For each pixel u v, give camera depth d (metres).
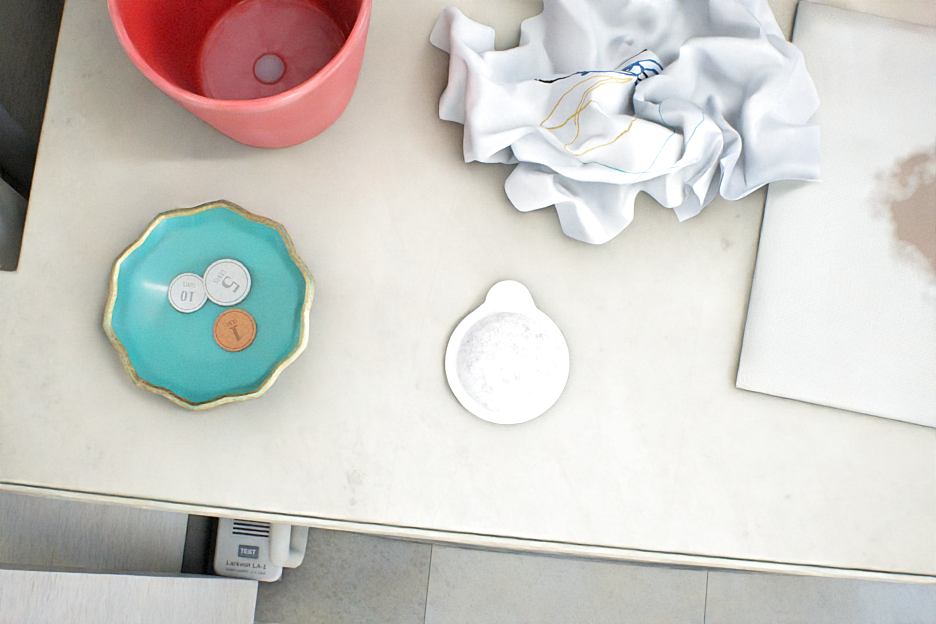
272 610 1.472
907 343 0.591
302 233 0.607
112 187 0.612
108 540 1.102
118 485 0.584
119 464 0.586
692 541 0.579
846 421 0.589
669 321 0.598
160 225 0.589
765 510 0.581
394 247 0.605
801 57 0.608
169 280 0.597
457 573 1.479
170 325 0.593
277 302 0.593
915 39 0.620
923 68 0.618
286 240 0.585
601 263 0.604
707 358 0.595
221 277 0.594
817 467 0.585
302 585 1.477
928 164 0.608
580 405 0.591
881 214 0.603
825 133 0.611
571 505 0.582
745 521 0.580
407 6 0.629
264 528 1.461
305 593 1.476
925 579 0.575
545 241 0.606
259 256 0.596
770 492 0.583
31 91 0.832
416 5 0.629
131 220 0.608
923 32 0.621
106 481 0.585
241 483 0.584
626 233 0.606
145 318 0.590
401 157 0.614
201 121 0.618
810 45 0.620
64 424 0.590
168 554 1.320
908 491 0.582
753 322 0.593
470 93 0.578
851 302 0.595
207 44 0.617
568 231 0.602
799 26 0.622
